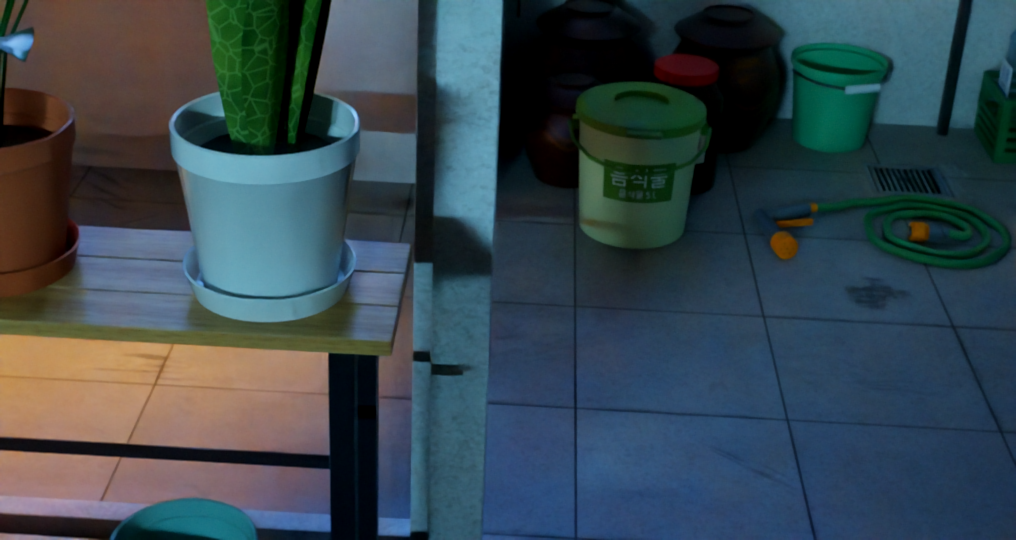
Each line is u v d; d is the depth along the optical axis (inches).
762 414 85.02
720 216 108.02
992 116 119.44
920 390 87.98
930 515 77.19
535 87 110.15
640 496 77.66
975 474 80.60
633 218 101.54
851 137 118.64
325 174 46.05
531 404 85.00
